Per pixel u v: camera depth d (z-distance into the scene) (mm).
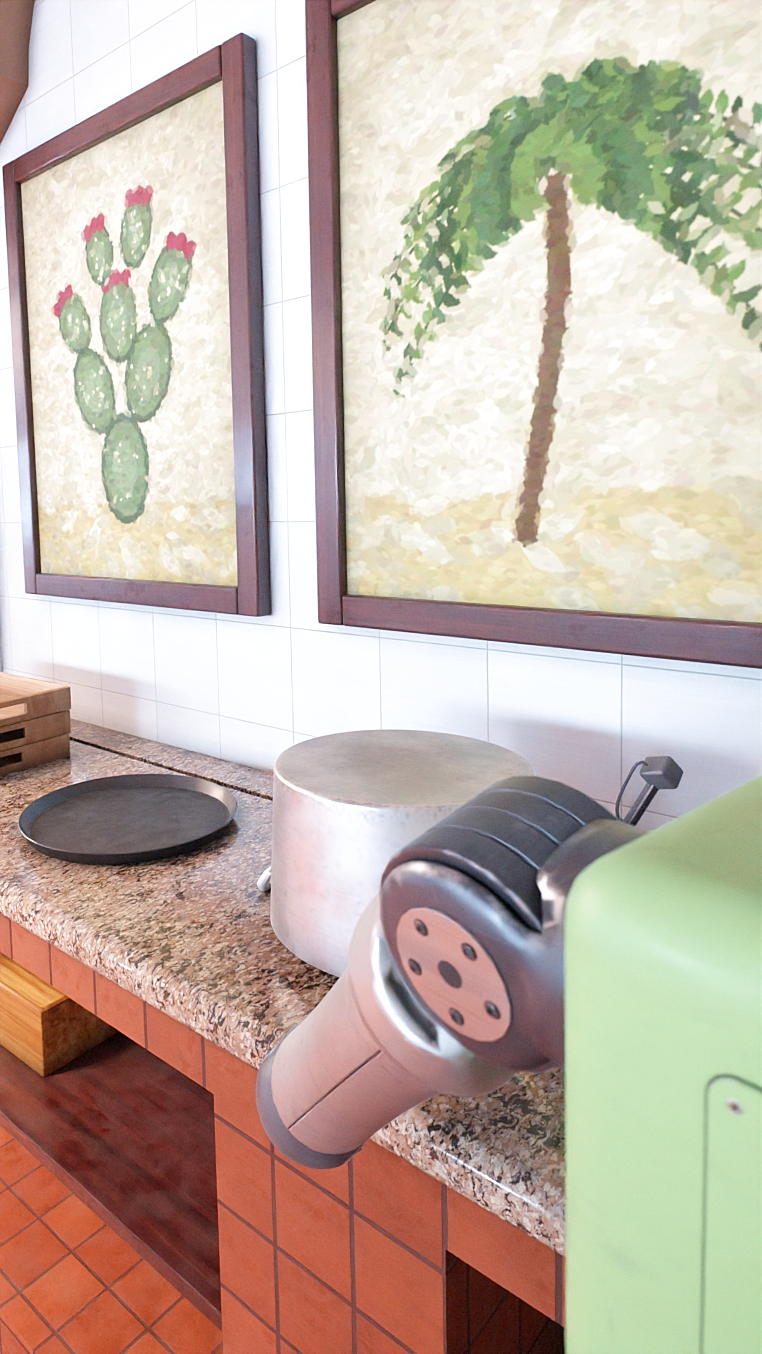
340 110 1390
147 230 1739
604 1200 254
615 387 1126
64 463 2009
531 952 342
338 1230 861
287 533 1572
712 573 1064
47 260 1989
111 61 1807
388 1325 825
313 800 916
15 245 2043
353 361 1412
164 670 1850
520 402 1218
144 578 1837
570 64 1134
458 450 1292
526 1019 349
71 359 1956
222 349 1619
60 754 1774
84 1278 1456
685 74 1041
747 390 1022
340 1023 495
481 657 1318
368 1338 845
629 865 257
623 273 1108
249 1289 963
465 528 1294
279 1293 929
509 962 350
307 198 1478
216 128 1583
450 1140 707
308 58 1404
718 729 1095
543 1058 356
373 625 1405
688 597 1086
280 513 1580
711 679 1095
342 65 1381
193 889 1163
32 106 2016
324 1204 871
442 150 1271
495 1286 847
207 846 1305
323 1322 886
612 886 253
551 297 1175
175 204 1676
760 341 1009
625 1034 245
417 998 406
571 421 1170
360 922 465
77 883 1192
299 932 938
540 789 411
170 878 1199
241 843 1312
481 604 1272
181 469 1727
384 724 1455
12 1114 1382
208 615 1739
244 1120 946
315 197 1417
